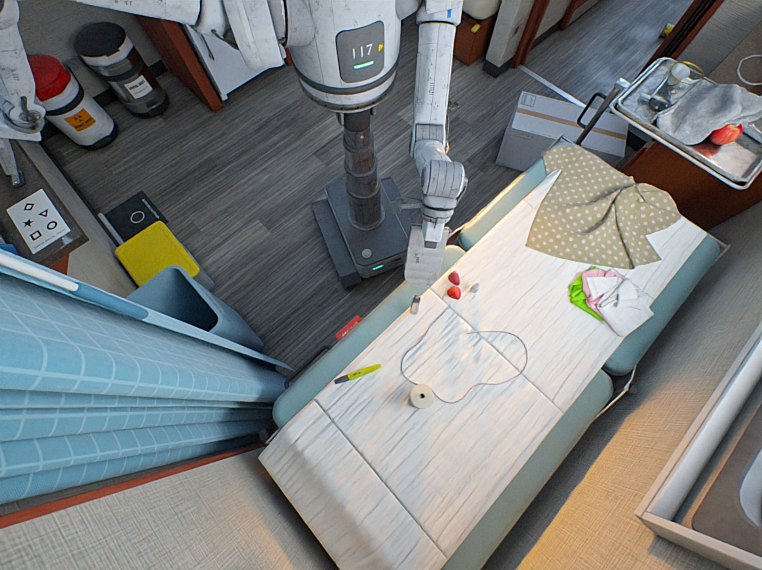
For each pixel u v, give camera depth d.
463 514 0.814
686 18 1.701
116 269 1.613
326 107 1.012
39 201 0.964
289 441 0.881
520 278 1.031
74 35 2.021
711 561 0.476
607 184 1.148
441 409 0.899
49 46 1.979
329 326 1.800
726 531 0.482
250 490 0.891
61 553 0.411
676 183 1.475
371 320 0.991
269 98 2.389
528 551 0.803
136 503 0.558
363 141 1.228
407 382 0.924
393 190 1.947
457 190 0.666
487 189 2.104
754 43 1.284
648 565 0.544
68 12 1.940
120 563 0.461
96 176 2.158
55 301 0.508
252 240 1.987
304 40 0.803
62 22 1.950
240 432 1.120
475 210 2.051
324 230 1.857
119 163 2.194
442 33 0.850
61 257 0.930
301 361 1.736
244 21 0.699
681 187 1.471
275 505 0.943
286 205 2.072
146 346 0.618
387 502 0.824
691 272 1.038
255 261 1.939
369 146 1.255
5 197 0.973
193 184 2.131
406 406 0.902
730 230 1.319
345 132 1.210
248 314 1.827
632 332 0.972
